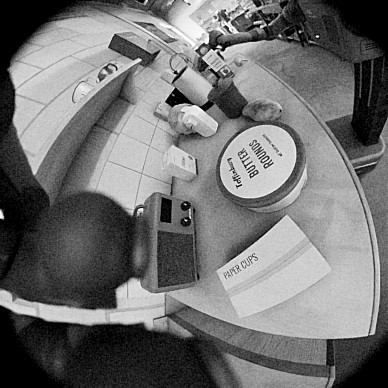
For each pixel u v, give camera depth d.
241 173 0.232
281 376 0.078
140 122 0.538
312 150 0.196
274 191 0.177
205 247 0.341
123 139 0.456
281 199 0.178
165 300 0.406
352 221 0.121
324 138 0.177
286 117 0.251
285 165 0.171
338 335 0.065
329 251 0.139
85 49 0.304
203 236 0.358
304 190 0.198
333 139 0.162
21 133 0.148
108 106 0.410
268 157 0.197
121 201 0.402
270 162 0.192
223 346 0.205
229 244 0.290
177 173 0.430
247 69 0.419
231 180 0.245
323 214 0.163
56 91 0.233
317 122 0.190
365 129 0.323
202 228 0.370
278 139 0.188
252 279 0.164
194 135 0.570
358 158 0.420
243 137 0.250
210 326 0.310
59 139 0.162
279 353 0.138
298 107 0.228
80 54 0.285
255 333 0.242
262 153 0.207
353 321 0.060
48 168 0.156
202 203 0.399
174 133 0.697
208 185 0.402
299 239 0.136
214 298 0.267
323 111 0.778
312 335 0.096
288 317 0.143
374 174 0.426
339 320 0.079
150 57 0.605
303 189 0.200
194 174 0.443
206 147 0.468
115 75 0.272
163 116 0.634
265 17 0.947
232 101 0.328
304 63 0.914
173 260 0.276
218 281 0.278
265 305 0.134
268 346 0.173
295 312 0.139
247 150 0.234
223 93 0.301
